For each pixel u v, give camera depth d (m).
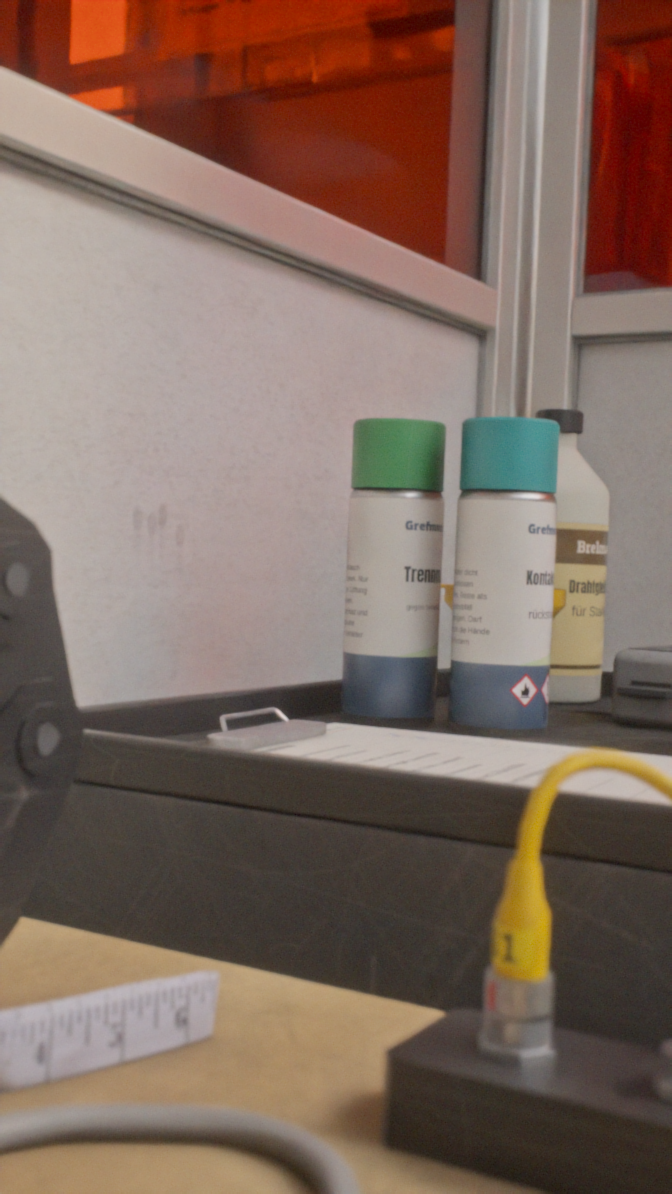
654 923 0.528
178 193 0.937
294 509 1.112
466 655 0.903
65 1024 0.414
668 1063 0.355
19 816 0.484
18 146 0.813
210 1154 0.369
